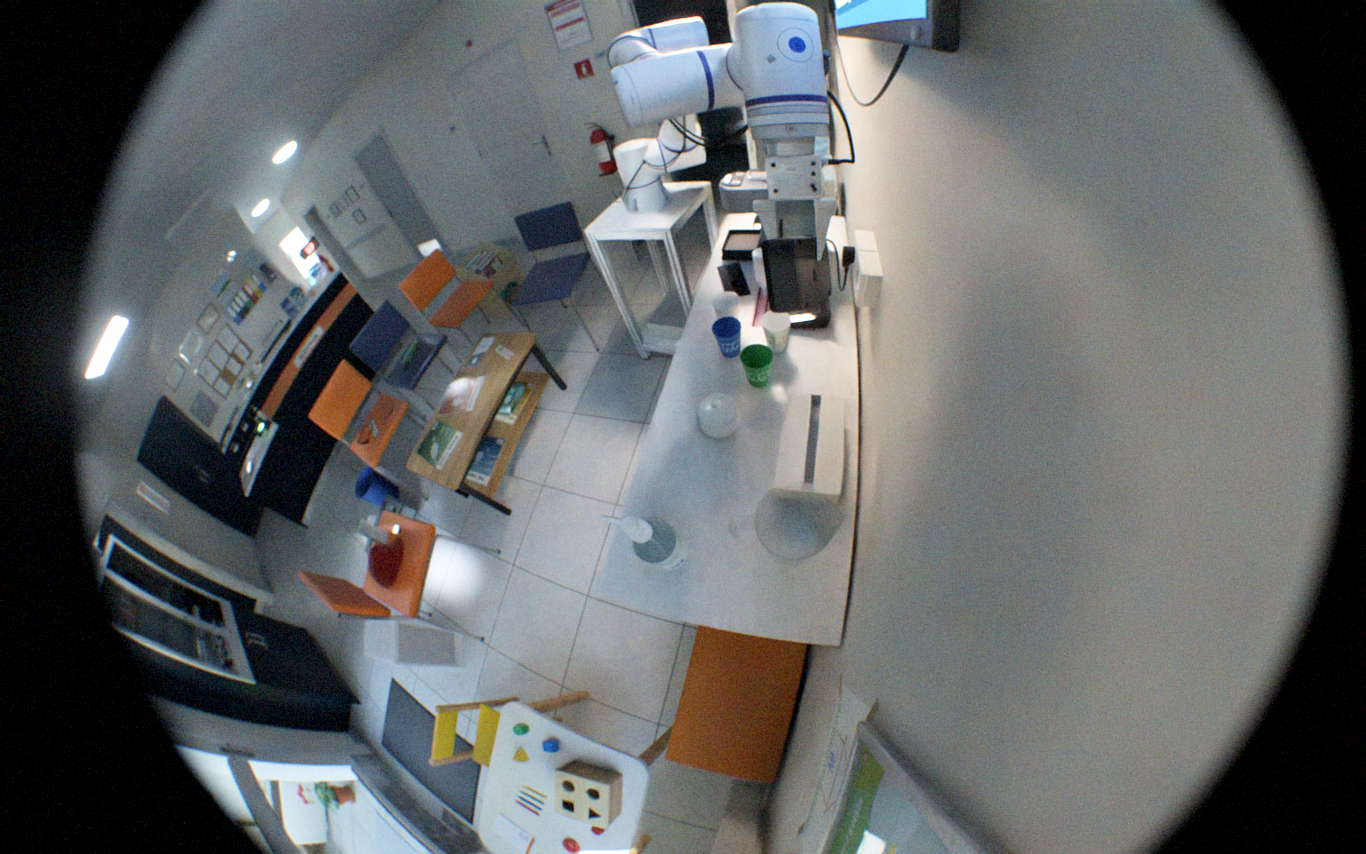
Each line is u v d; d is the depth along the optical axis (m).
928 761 0.127
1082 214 0.093
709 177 3.616
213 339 1.358
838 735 0.337
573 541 1.519
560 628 1.278
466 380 1.625
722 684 0.829
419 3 1.005
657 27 0.606
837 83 1.199
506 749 0.612
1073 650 0.069
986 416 0.203
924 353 0.353
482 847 0.498
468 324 2.760
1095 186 0.079
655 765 0.890
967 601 0.175
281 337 1.538
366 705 0.925
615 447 1.785
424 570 1.041
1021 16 0.074
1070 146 0.087
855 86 0.727
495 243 3.629
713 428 0.700
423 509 1.720
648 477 0.723
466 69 1.843
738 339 0.823
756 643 0.891
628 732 0.986
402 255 4.026
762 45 0.266
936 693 0.165
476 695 1.072
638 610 1.303
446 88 1.974
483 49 1.704
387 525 1.147
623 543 0.647
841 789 0.210
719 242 1.187
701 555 0.614
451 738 0.662
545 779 0.558
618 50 0.549
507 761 0.585
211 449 1.251
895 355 0.487
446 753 0.607
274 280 2.060
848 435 0.703
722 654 0.885
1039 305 0.141
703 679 0.845
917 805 0.094
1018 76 0.105
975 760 0.088
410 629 0.974
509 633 1.269
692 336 0.936
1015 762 0.062
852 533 0.589
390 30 1.115
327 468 2.031
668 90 0.359
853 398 0.751
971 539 0.195
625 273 2.684
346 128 2.111
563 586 1.394
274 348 1.501
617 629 1.261
